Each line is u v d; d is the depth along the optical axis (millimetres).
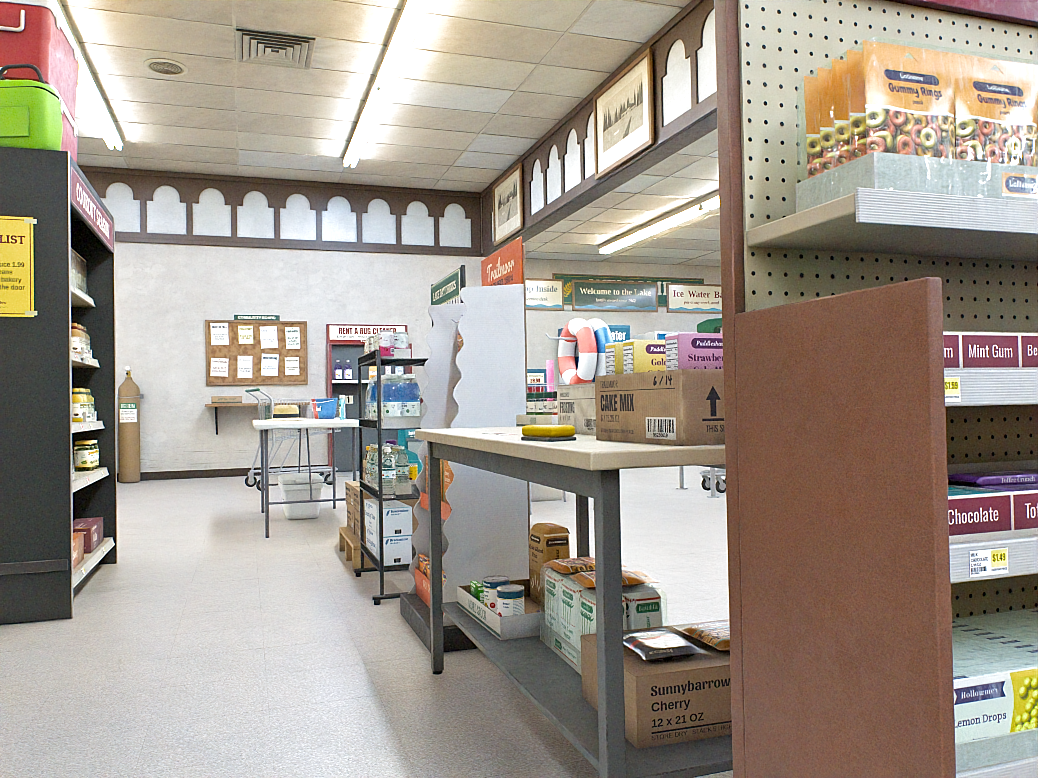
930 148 932
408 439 9504
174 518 6228
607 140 7142
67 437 3278
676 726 1467
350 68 6887
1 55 3504
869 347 835
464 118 8147
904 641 795
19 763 1935
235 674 2552
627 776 1338
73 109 4021
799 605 946
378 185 10564
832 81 970
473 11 5928
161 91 7300
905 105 923
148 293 9669
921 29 1172
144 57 6593
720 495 7043
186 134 8459
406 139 8755
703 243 10382
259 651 2788
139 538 5290
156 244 9710
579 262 11475
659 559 4265
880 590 824
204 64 6750
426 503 3144
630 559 4280
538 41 6440
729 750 1430
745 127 1071
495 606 2292
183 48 6442
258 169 9754
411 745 1995
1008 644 938
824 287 1106
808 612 931
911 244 1072
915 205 897
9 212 3233
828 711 900
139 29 6103
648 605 1808
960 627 1010
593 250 10722
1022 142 976
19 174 3247
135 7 5775
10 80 3280
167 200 9760
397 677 2495
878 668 828
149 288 9674
